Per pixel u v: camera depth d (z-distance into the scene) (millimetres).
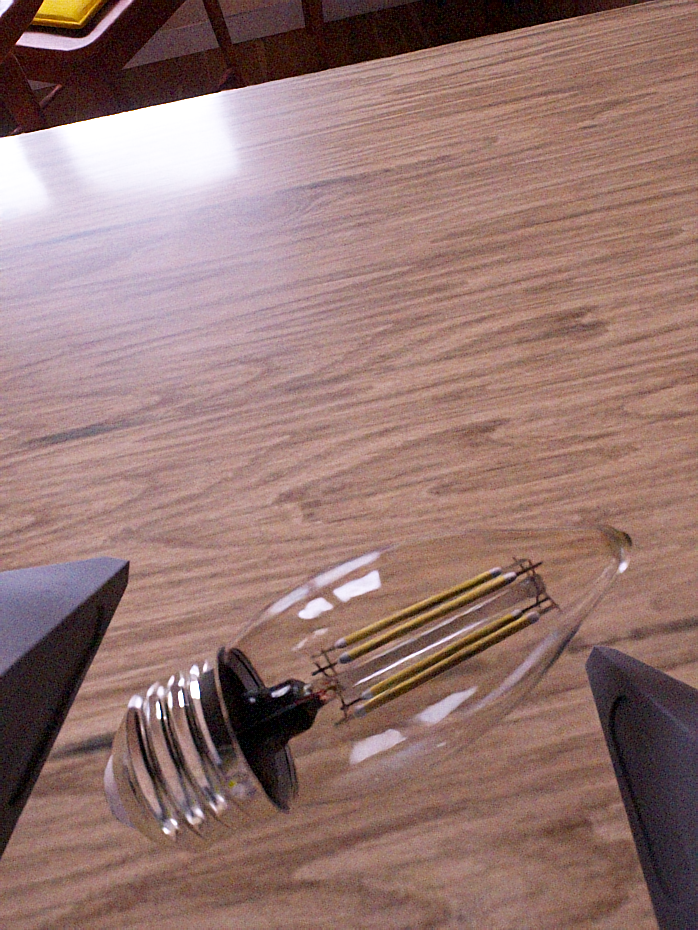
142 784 92
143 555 180
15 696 71
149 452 197
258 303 222
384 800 144
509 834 139
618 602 160
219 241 239
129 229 248
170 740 94
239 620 168
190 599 172
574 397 190
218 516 184
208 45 1914
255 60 1867
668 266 210
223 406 202
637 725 101
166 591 174
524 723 149
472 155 247
